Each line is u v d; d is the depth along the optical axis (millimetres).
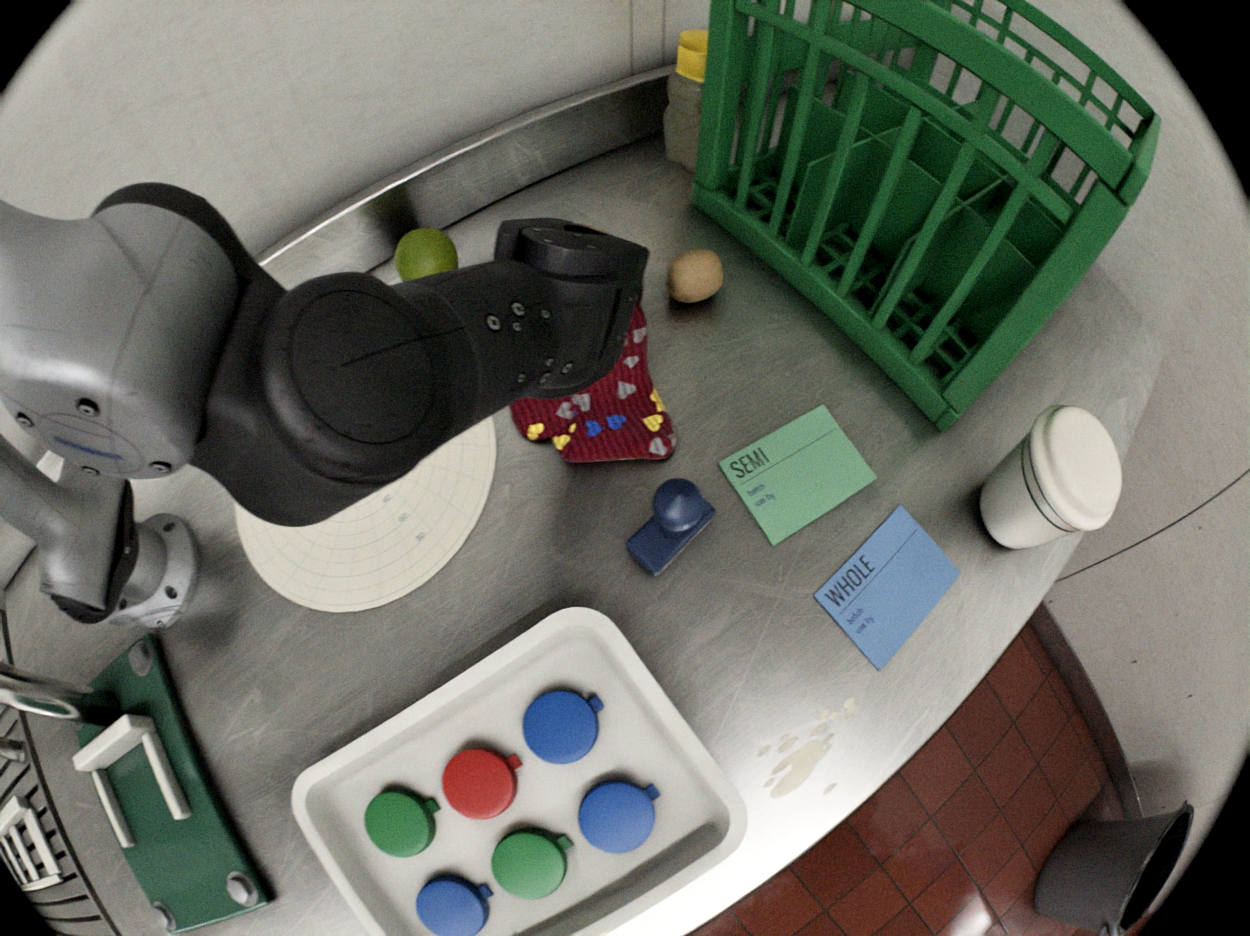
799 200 410
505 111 480
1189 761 526
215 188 355
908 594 362
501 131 463
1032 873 811
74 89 172
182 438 116
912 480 397
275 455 137
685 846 302
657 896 271
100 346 88
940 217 295
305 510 163
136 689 336
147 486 424
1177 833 414
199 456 146
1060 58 373
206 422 140
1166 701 643
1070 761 919
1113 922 361
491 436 424
